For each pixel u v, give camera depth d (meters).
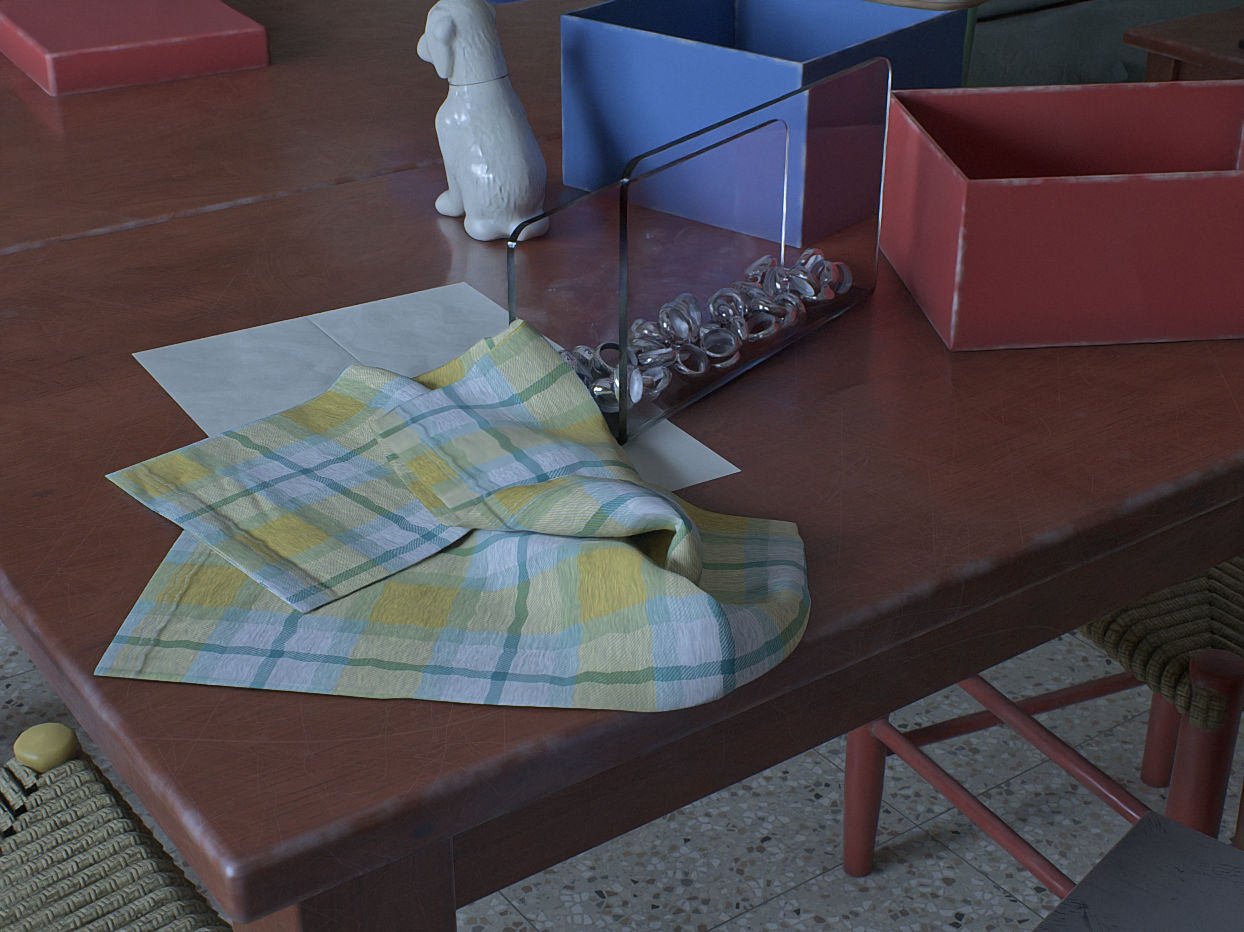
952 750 1.969
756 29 1.377
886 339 1.045
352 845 0.659
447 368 0.974
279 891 0.647
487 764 0.688
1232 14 3.085
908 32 1.206
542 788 0.706
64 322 1.069
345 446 0.918
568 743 0.706
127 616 0.780
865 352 1.029
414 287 1.117
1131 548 0.999
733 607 0.737
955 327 1.021
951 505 0.868
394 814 0.666
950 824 1.857
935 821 1.861
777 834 1.843
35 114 1.447
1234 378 0.997
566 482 0.810
